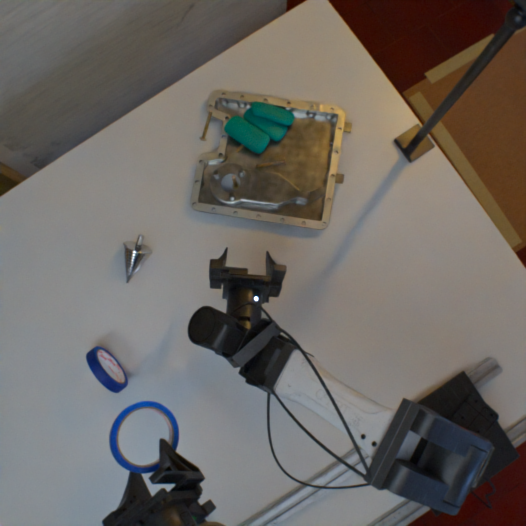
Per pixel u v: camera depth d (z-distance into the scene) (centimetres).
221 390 90.8
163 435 90.3
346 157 95.0
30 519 89.4
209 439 89.9
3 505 89.9
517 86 170.5
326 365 90.5
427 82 171.9
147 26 107.9
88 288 94.1
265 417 89.9
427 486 47.0
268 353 63.0
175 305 93.0
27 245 95.6
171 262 94.0
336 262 92.7
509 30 53.7
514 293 90.6
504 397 88.5
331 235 93.3
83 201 96.2
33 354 93.1
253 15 127.8
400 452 49.3
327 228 93.5
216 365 91.4
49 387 92.2
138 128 97.4
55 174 97.1
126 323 93.0
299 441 89.2
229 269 70.0
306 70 97.4
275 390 60.1
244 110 96.5
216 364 91.4
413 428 47.1
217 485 88.9
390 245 92.7
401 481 46.1
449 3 175.5
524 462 155.8
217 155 93.9
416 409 47.5
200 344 62.5
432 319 90.7
